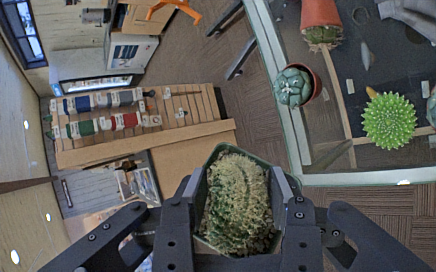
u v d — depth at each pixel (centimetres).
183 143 160.6
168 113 157.0
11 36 180.0
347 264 6.3
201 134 166.2
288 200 8.2
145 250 7.8
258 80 155.7
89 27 258.7
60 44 263.1
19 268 129.0
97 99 109.8
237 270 5.1
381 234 5.3
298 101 26.0
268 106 153.7
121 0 172.7
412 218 77.4
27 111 305.2
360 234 5.6
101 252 5.6
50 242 264.7
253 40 131.8
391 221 88.6
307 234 5.5
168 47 273.2
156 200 149.4
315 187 132.6
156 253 5.1
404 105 17.3
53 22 205.7
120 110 133.8
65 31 238.7
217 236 10.3
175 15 239.9
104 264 5.6
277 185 9.8
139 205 8.1
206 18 189.6
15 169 207.9
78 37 269.6
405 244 80.3
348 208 7.1
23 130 267.2
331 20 20.3
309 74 26.5
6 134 193.7
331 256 7.0
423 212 71.8
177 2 84.6
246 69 163.3
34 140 332.7
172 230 6.1
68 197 428.6
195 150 166.4
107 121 115.9
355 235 5.8
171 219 7.4
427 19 13.3
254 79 158.9
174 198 8.6
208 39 194.9
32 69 284.4
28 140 292.6
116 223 6.9
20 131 254.3
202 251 333.0
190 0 205.2
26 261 152.2
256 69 154.6
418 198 74.5
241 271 5.0
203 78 216.9
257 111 164.2
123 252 7.6
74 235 417.6
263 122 161.5
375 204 97.1
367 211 101.8
